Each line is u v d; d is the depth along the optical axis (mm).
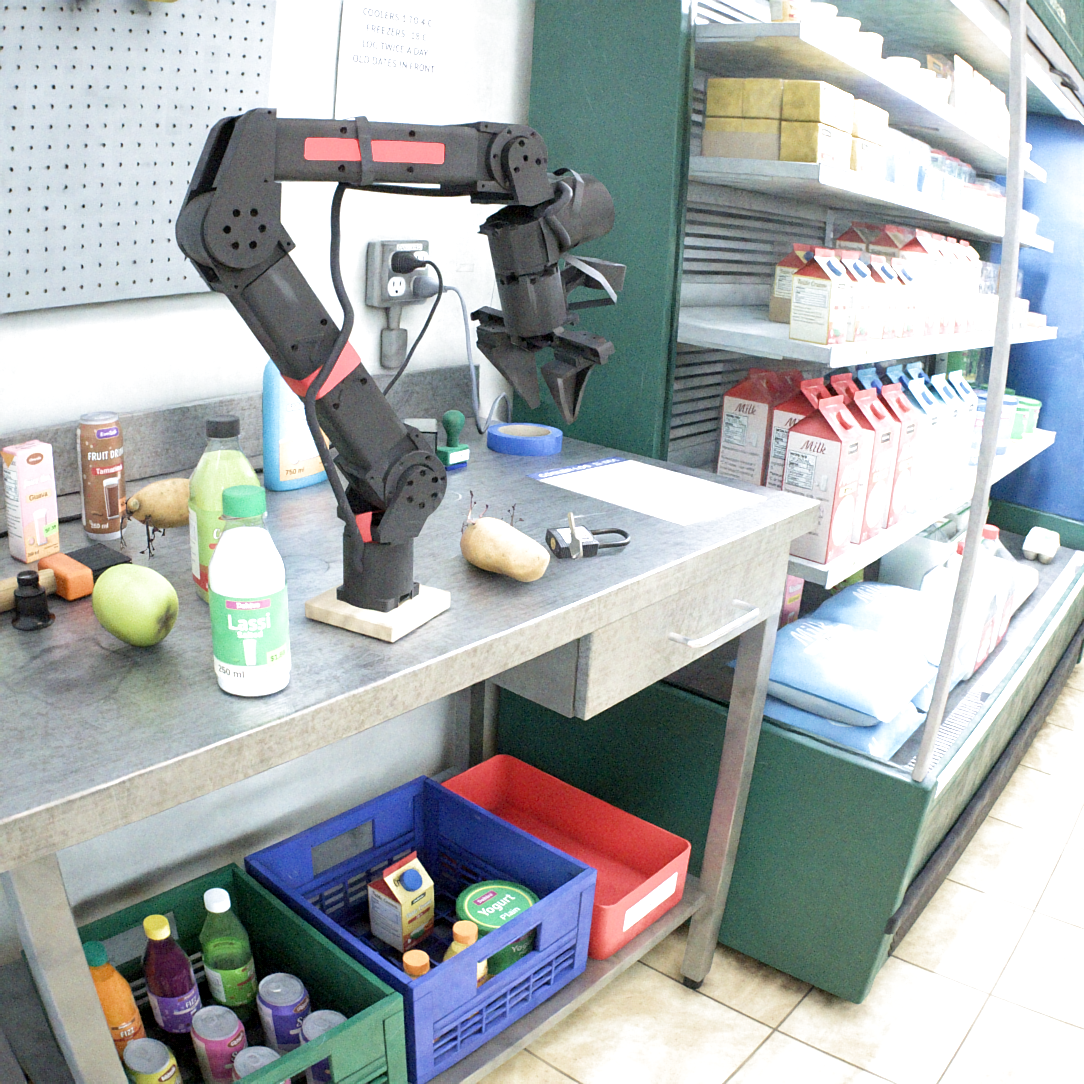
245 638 675
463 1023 1100
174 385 1249
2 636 744
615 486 1291
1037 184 2665
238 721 659
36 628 762
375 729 1709
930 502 1826
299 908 1120
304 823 1624
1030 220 2412
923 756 1315
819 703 1502
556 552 1021
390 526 796
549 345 884
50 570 829
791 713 1549
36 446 897
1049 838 1948
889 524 1633
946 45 1935
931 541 2090
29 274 1018
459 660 801
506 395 1653
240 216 641
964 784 1596
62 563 841
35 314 1063
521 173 776
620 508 1205
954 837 1587
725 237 1900
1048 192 2647
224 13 1106
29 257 1012
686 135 1395
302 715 683
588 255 1529
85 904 1294
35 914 564
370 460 783
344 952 1039
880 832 1373
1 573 876
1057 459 2826
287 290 697
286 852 1235
